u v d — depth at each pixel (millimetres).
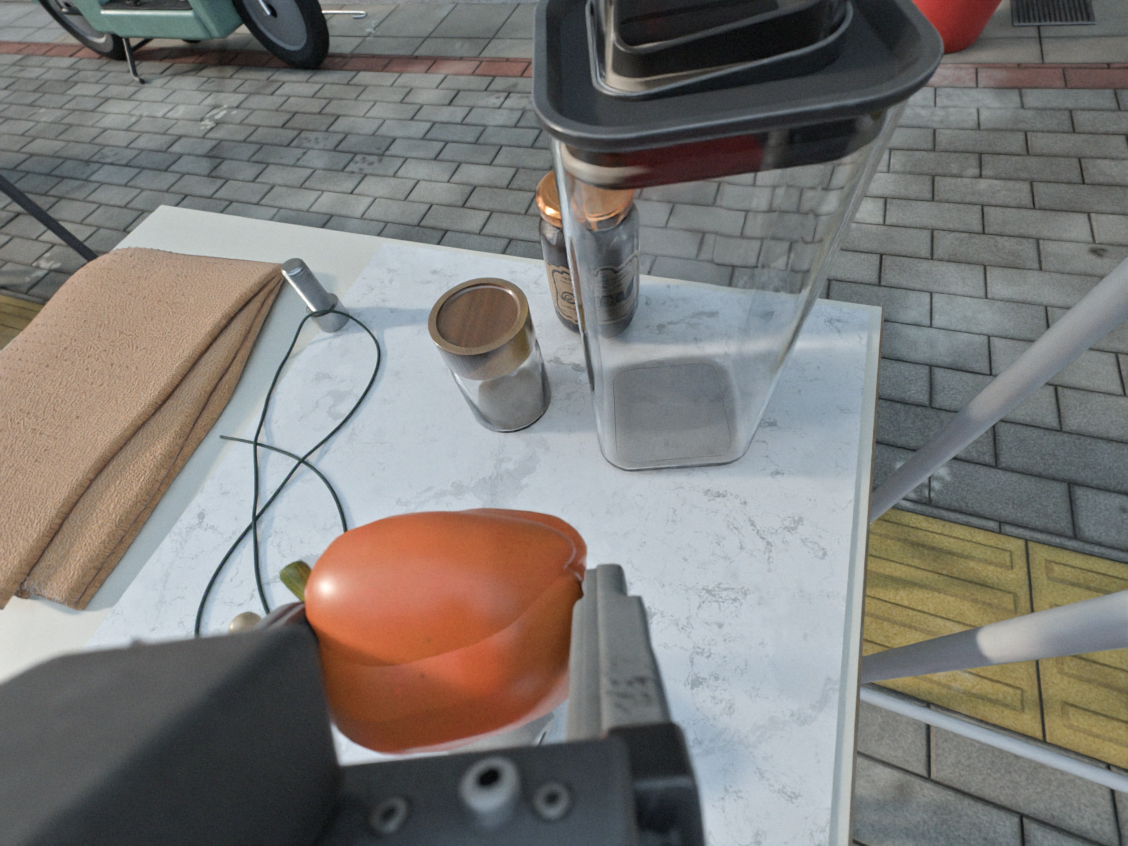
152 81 2188
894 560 817
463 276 464
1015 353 974
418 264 481
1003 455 878
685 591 297
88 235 1633
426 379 407
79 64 2391
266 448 393
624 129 135
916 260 1123
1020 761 670
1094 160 1202
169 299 473
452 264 475
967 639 303
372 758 275
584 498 336
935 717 536
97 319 472
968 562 801
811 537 303
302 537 349
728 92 148
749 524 312
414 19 2163
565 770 55
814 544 301
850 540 299
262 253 526
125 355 442
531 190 1451
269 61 2141
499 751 59
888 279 1106
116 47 2268
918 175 1260
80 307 485
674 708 268
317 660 53
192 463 398
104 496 372
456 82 1834
